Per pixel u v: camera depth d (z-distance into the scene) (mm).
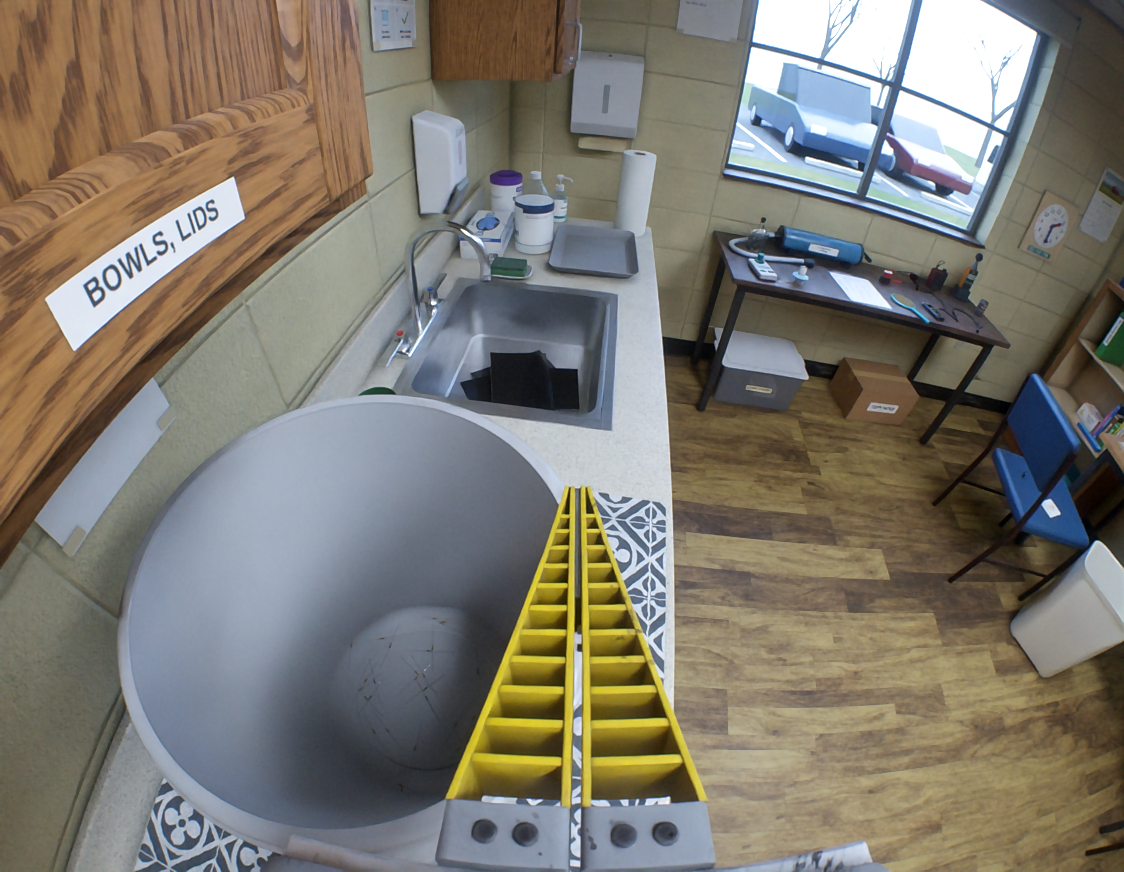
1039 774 929
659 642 580
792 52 1525
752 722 1249
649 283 1292
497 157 1768
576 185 2036
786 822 1013
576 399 1148
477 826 66
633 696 95
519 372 1177
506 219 1417
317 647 474
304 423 361
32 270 77
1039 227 1591
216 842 345
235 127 139
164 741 177
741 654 1417
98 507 352
